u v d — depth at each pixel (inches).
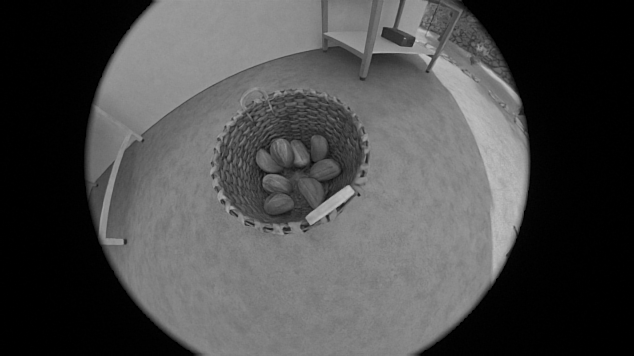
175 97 41.08
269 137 24.88
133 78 23.59
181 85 38.87
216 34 30.82
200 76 40.87
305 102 19.99
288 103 20.34
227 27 30.57
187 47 28.93
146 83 28.48
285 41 44.55
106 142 29.22
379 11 18.55
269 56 48.16
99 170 33.02
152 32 17.77
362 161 12.83
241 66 46.71
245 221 11.22
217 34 31.00
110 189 19.79
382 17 41.77
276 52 47.71
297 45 47.98
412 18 42.12
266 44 42.82
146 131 42.56
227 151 17.24
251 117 19.55
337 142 22.24
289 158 22.31
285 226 10.79
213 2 21.23
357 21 42.91
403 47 34.98
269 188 21.98
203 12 22.36
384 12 39.26
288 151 22.24
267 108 20.15
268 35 39.71
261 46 42.76
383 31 37.34
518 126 26.57
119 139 34.01
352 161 17.75
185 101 45.51
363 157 13.12
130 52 17.12
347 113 15.90
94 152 26.08
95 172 31.33
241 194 17.06
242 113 17.37
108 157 34.06
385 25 46.09
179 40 25.35
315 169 22.71
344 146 20.47
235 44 37.48
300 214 21.35
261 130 22.46
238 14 28.27
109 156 34.26
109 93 19.68
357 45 33.52
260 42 41.08
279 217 18.54
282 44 45.34
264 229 10.80
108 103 21.37
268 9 30.55
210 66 39.86
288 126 24.75
